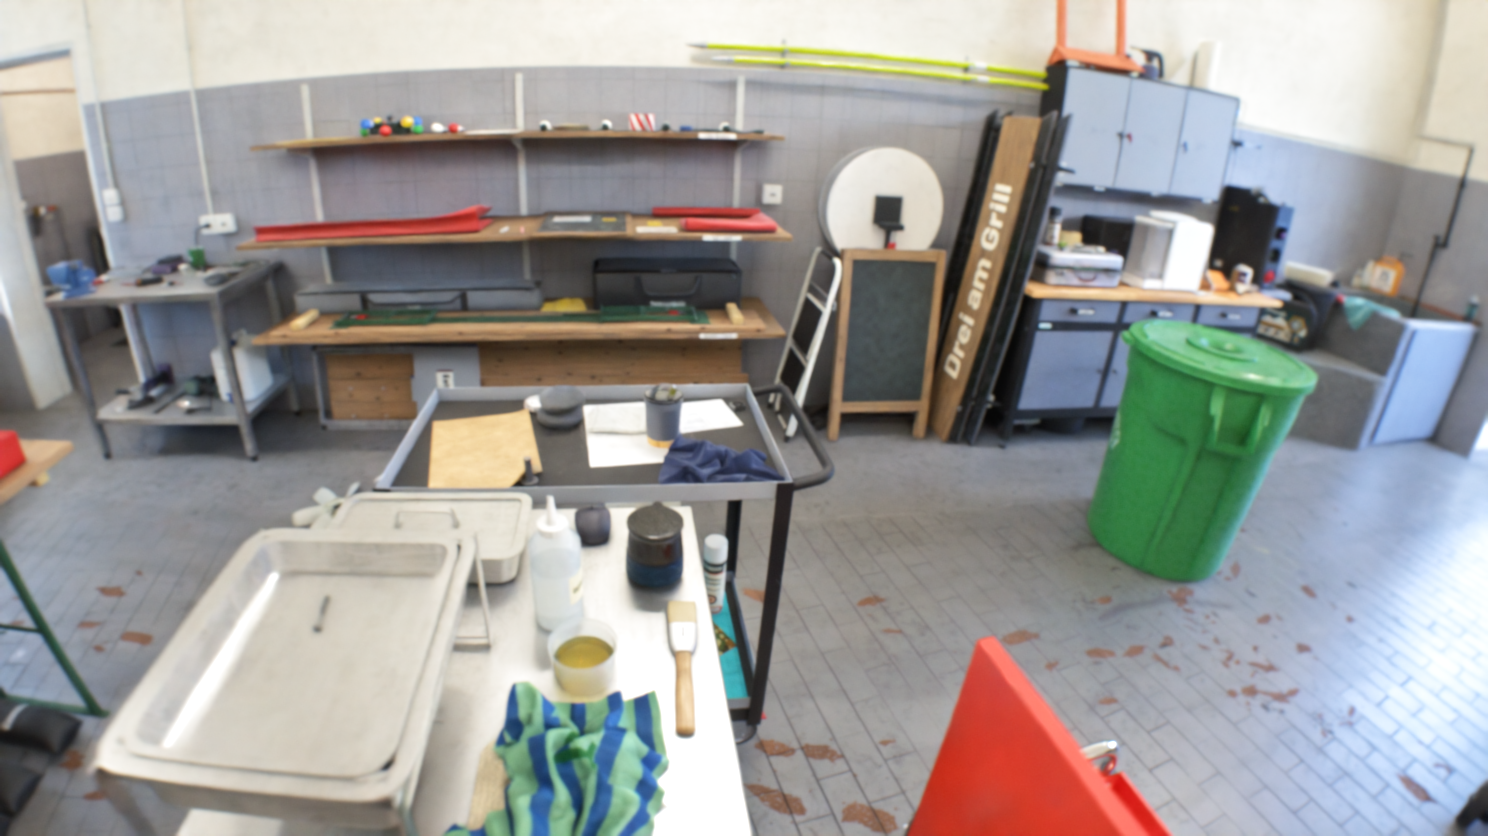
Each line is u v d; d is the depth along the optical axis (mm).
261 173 2861
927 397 3131
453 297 2972
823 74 2888
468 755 675
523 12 2698
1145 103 2823
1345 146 3133
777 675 1816
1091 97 2804
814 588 2173
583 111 2886
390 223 2544
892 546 2387
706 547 1706
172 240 2939
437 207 3006
